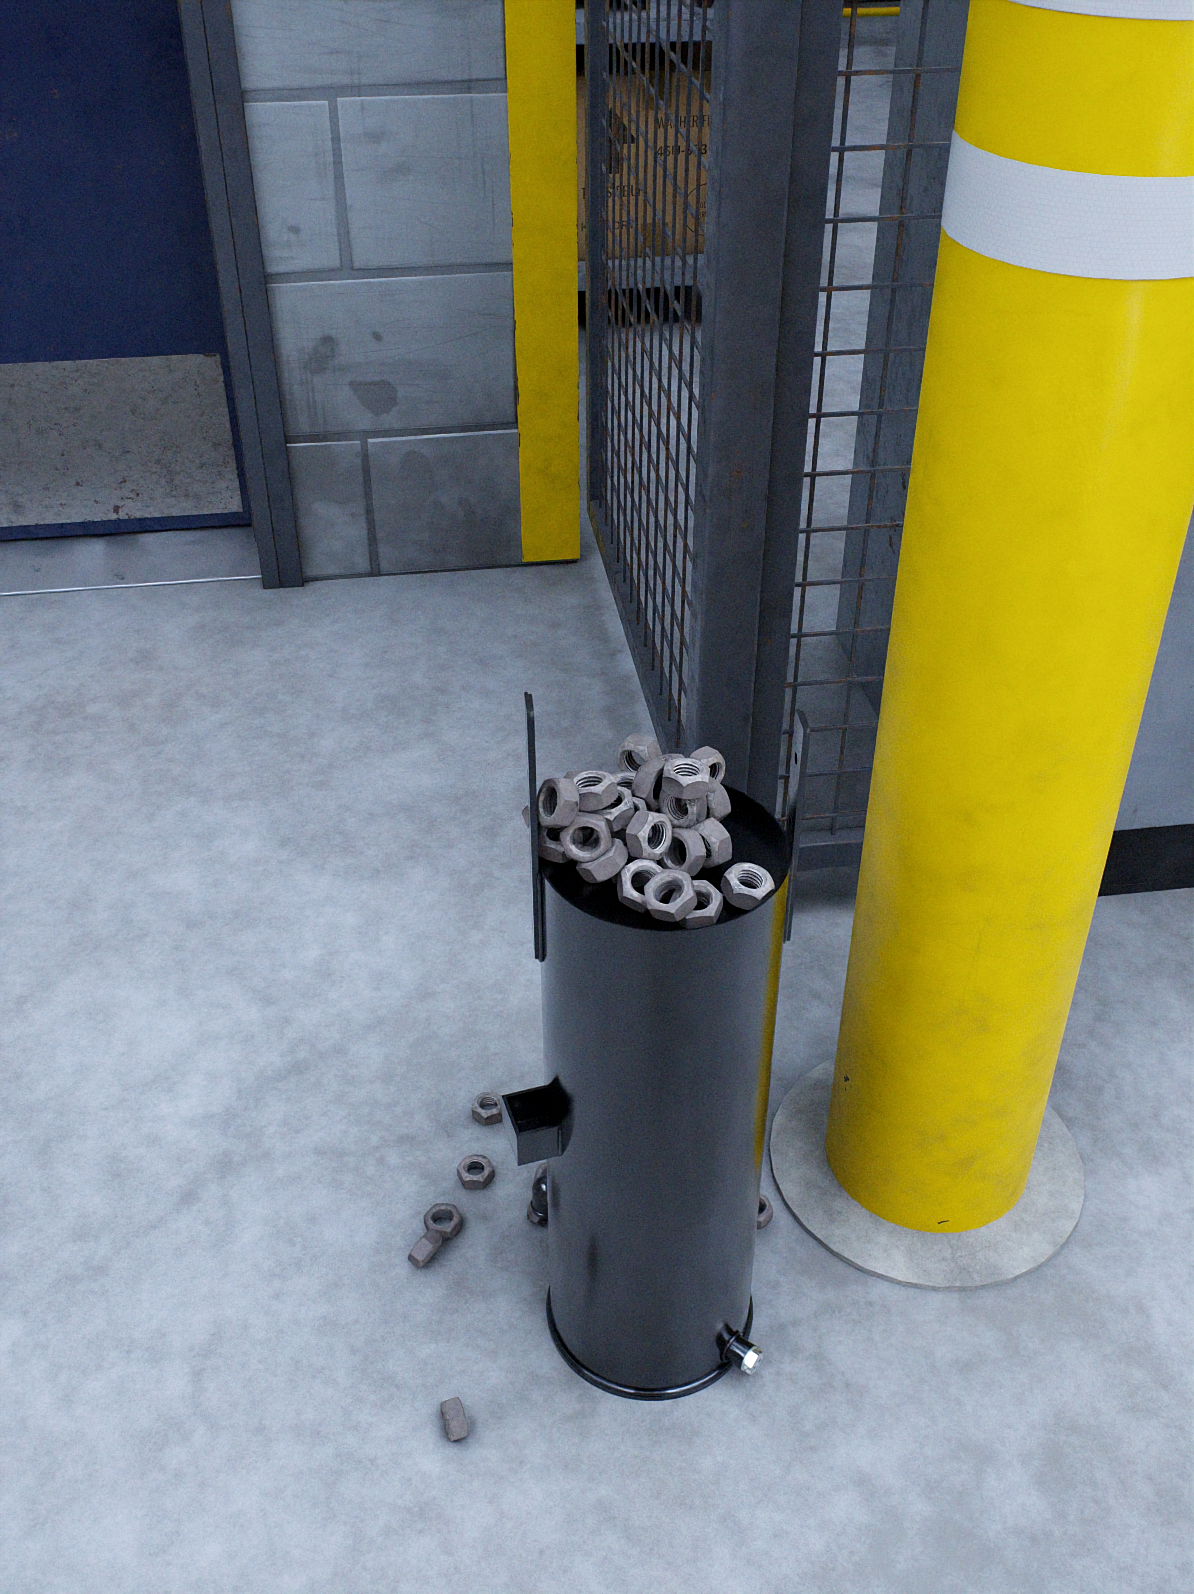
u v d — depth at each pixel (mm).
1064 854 1031
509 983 1501
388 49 1754
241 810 1719
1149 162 768
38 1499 1089
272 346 1918
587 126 1804
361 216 1855
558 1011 967
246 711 1875
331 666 1955
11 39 1841
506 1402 1148
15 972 1513
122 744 1820
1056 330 825
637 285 1631
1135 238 789
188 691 1910
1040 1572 1048
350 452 2027
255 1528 1072
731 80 1062
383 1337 1191
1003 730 971
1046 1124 1350
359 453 2029
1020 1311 1210
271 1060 1420
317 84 1765
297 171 1816
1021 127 786
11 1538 1066
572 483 2092
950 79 1464
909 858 1065
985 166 813
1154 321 815
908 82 1575
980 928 1065
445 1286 1228
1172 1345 1186
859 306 2983
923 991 1115
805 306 1177
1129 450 858
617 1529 1072
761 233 1127
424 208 1860
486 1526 1073
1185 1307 1213
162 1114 1369
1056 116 771
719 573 1287
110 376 2089
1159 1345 1186
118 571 2142
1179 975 1510
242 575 2133
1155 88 748
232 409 2141
